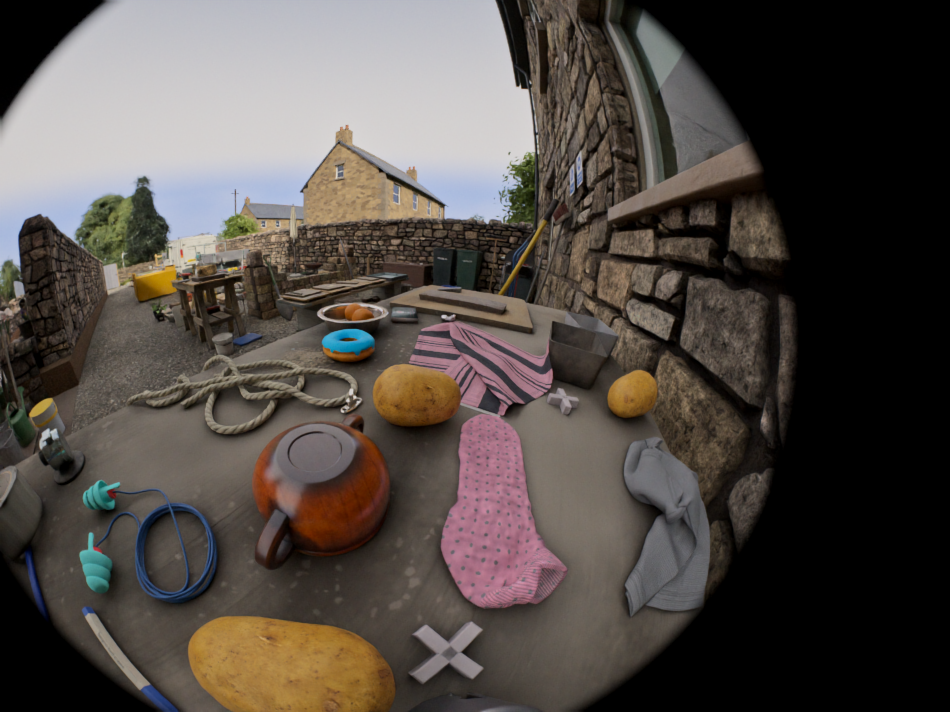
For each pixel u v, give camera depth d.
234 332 2.784
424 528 0.154
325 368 0.401
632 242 0.442
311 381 0.362
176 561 0.098
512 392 0.317
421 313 0.714
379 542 0.145
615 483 0.146
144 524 0.110
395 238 6.186
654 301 0.364
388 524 0.159
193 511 0.139
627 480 0.136
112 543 0.081
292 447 0.162
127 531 0.100
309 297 2.369
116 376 1.621
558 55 0.623
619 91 0.270
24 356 0.744
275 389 0.320
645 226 0.370
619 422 0.227
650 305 0.364
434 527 0.154
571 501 0.148
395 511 0.171
